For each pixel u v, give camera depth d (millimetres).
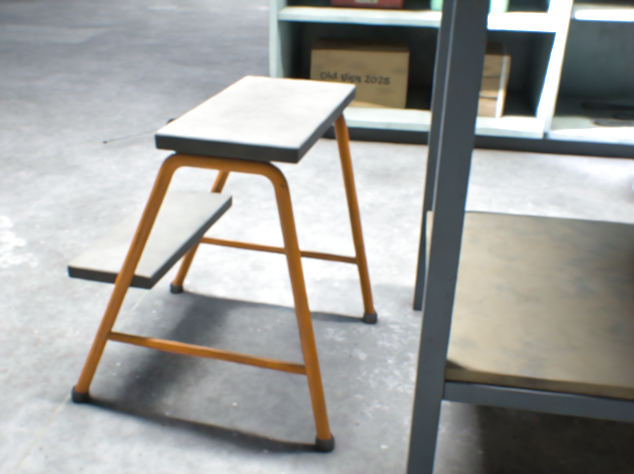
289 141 931
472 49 734
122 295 1078
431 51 2846
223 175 1359
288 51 2619
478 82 747
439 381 904
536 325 1001
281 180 939
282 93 1167
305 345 1020
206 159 956
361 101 2585
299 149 917
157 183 988
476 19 722
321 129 1022
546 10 2483
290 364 1048
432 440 943
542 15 2427
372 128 2495
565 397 889
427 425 934
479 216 1353
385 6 2479
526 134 2378
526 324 1003
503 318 1017
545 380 890
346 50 2519
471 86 749
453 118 766
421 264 1418
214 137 941
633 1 2501
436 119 1296
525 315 1026
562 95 2826
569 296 1079
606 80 2785
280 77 2508
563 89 2824
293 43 2709
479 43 731
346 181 1297
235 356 1066
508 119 2488
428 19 2291
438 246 829
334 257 1377
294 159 919
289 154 918
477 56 736
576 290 1096
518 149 2443
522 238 1266
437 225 819
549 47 2365
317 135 1003
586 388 885
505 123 2441
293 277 985
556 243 1249
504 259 1189
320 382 1045
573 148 2412
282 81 1247
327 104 1108
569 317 1023
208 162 956
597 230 1304
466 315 1023
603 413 890
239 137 943
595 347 954
